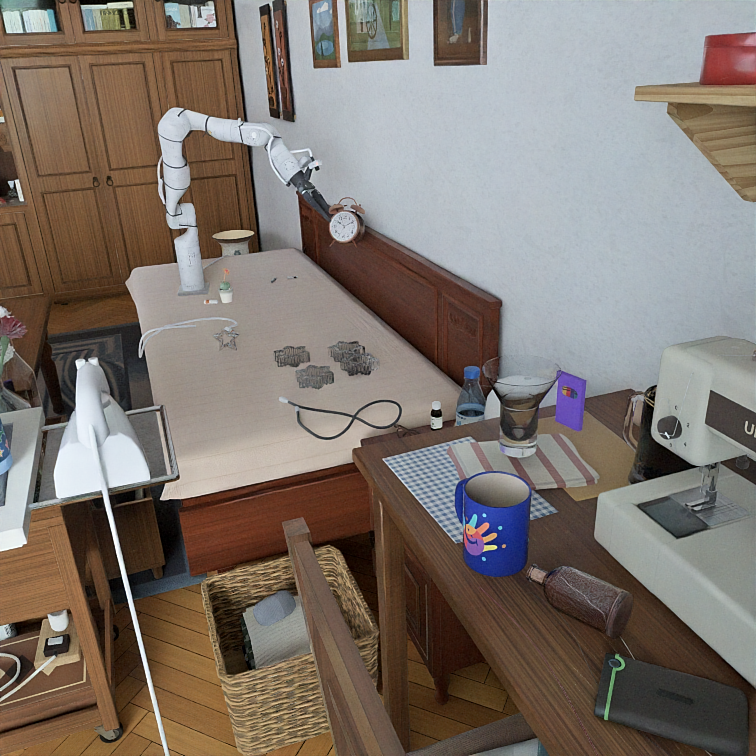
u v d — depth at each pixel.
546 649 0.747
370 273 2.556
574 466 1.061
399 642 1.277
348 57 2.467
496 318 1.744
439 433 1.188
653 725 0.642
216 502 1.670
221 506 1.667
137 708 1.606
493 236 1.752
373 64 2.301
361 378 1.973
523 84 1.510
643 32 1.157
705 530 0.796
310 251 3.345
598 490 1.012
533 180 1.540
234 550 1.725
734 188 0.994
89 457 0.846
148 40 4.059
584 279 1.429
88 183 4.230
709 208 1.093
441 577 0.859
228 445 1.664
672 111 0.904
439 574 0.865
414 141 2.102
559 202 1.463
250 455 1.667
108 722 1.469
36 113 4.005
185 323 2.468
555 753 0.645
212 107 4.305
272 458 1.683
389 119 2.256
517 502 0.883
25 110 3.982
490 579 0.851
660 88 0.876
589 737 0.649
